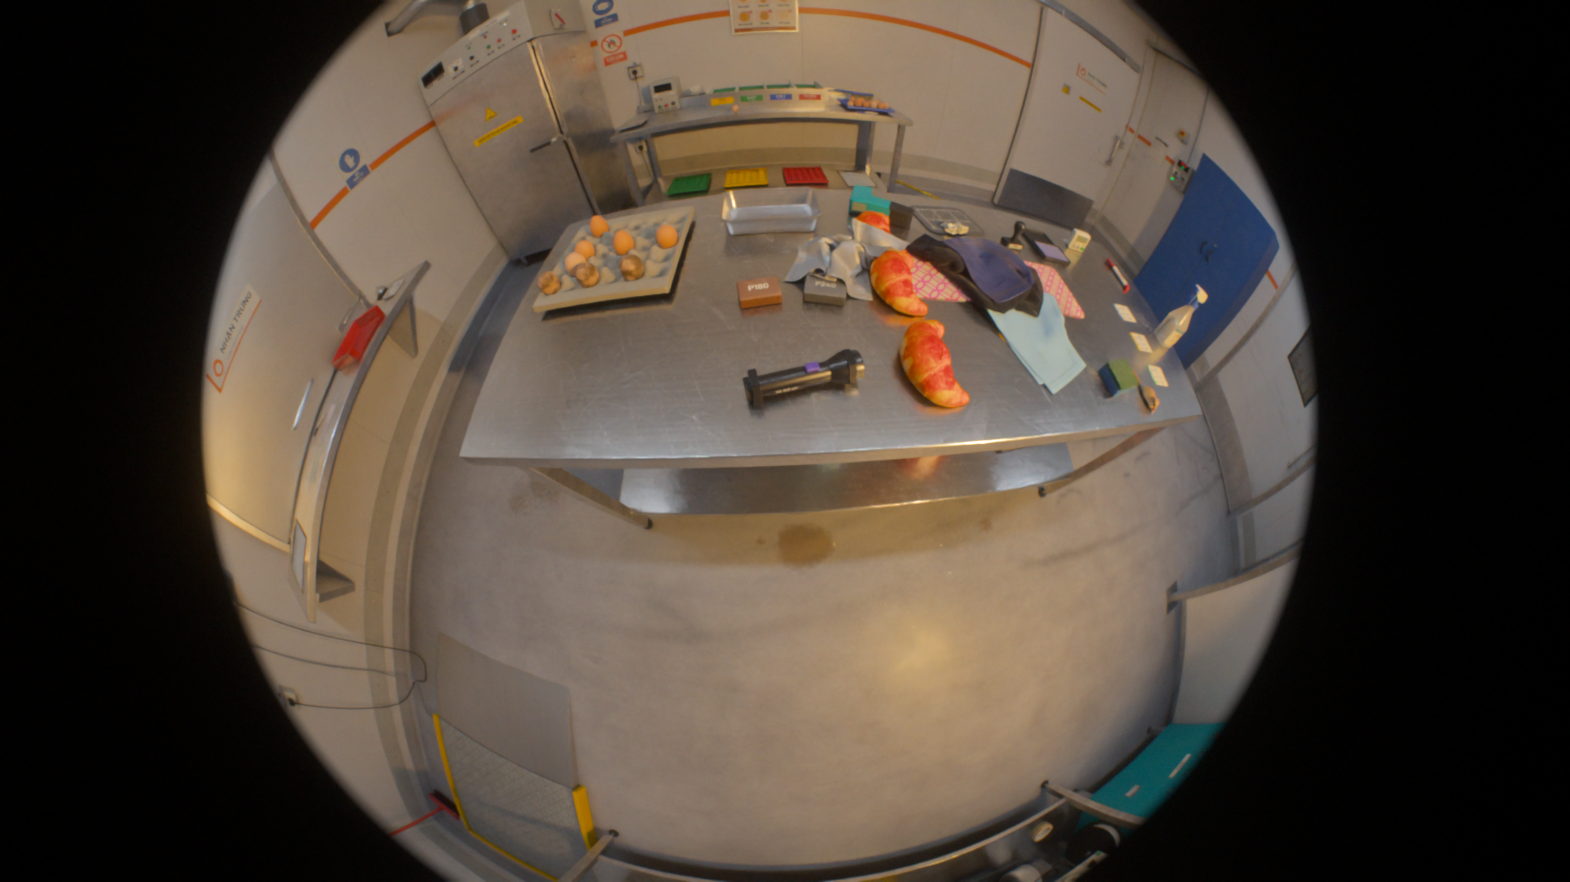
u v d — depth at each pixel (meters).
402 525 1.096
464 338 1.691
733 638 0.999
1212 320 0.753
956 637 0.920
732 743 0.805
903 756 0.717
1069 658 0.758
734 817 0.627
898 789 0.639
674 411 0.445
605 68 1.371
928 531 1.121
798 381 0.417
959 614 0.959
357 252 0.702
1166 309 1.260
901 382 0.443
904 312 0.497
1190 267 0.860
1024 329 0.471
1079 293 0.533
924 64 1.334
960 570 1.036
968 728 0.726
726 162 2.242
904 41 1.198
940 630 0.943
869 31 1.180
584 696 0.880
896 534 1.129
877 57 1.366
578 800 0.575
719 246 0.615
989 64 1.150
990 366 0.448
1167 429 1.140
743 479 1.044
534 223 1.776
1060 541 1.013
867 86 1.600
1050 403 0.410
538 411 0.462
